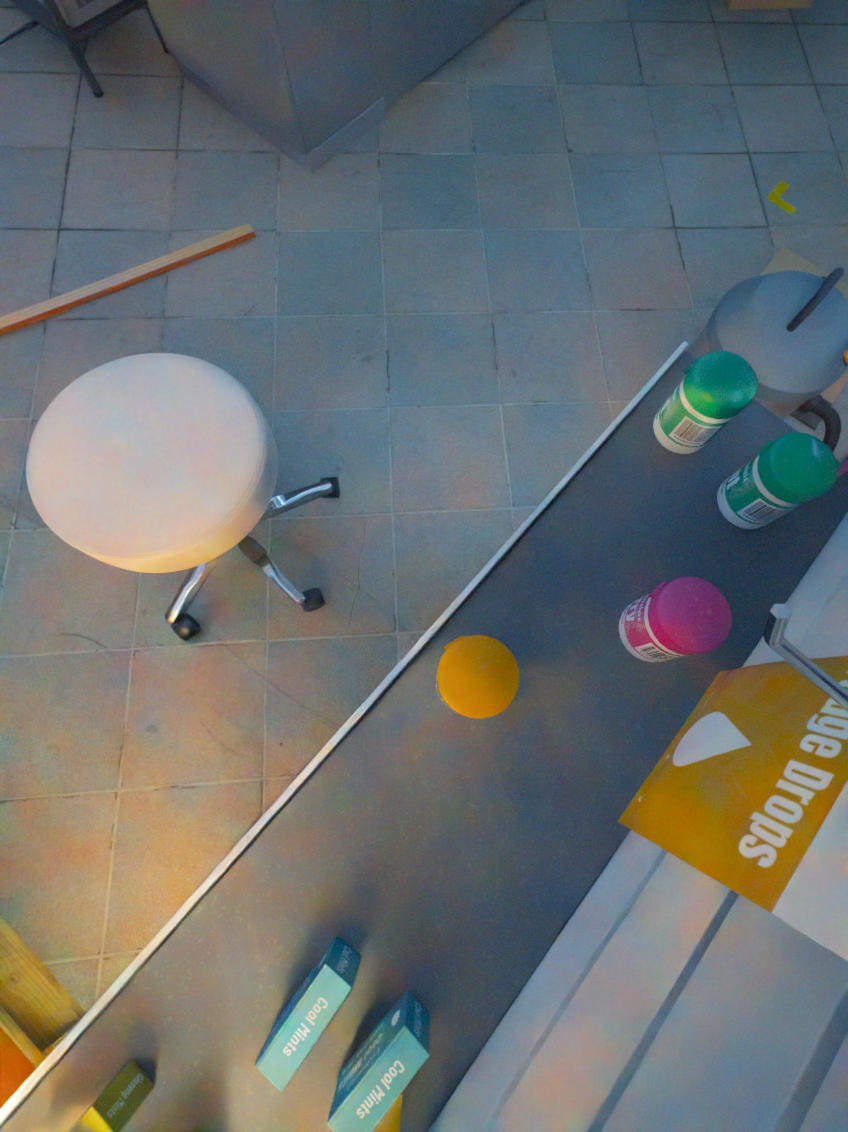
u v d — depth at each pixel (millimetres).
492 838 365
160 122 1699
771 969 203
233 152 1685
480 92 1815
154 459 872
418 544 1364
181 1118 316
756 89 1889
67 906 1109
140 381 912
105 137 1670
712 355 389
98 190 1614
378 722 381
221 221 1609
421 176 1701
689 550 430
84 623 1266
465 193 1692
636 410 463
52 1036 1033
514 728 385
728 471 452
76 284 1521
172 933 340
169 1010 329
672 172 1764
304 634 1287
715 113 1847
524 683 394
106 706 1218
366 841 360
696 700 398
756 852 149
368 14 1492
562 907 355
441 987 339
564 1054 266
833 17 2015
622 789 378
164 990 332
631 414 462
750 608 420
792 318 1069
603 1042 249
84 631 1261
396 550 1357
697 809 183
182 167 1656
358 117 1676
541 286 1608
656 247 1674
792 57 1943
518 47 1884
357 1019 333
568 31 1918
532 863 362
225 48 1491
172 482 864
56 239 1558
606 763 382
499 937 349
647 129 1811
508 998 340
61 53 1753
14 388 1422
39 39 1765
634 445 454
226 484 871
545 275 1620
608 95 1844
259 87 1514
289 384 1470
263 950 340
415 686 390
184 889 1128
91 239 1565
